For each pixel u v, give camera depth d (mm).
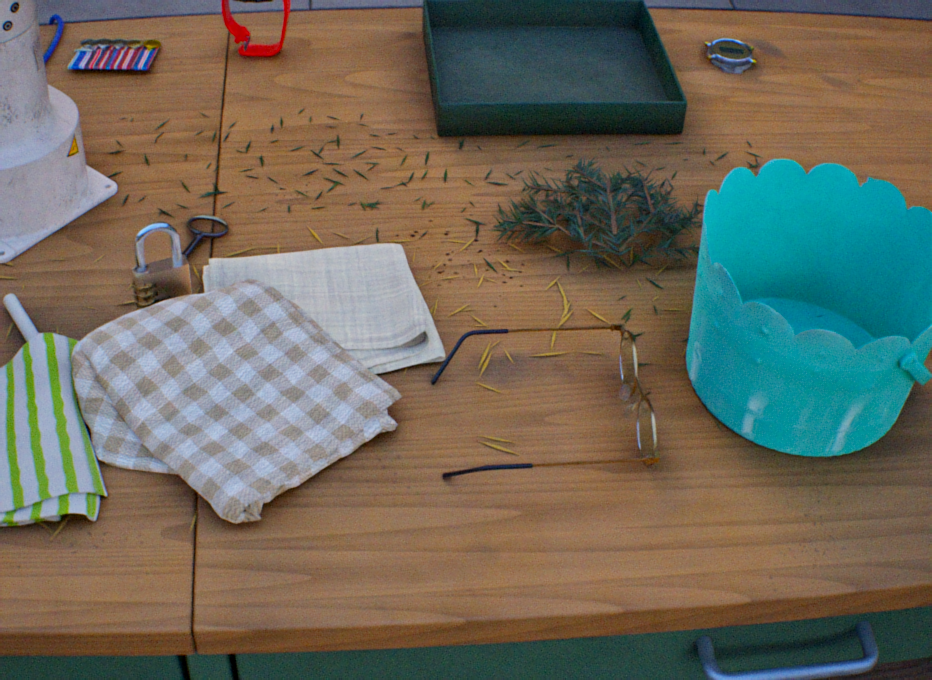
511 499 882
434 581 832
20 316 976
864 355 834
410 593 824
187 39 1289
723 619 837
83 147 1153
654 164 1160
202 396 907
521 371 969
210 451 875
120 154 1146
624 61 1278
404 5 2945
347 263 1029
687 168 1158
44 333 928
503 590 829
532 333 998
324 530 858
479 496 883
